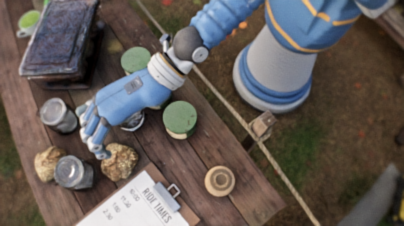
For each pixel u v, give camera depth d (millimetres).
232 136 770
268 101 1598
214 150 752
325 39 1030
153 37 923
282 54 1313
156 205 682
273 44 1317
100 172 721
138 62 792
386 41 2040
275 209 682
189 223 664
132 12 978
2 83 846
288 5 1072
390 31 1714
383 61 1947
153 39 919
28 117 789
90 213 669
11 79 853
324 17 936
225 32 479
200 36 474
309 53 1164
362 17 2160
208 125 784
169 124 710
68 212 670
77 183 612
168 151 750
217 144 760
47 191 692
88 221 658
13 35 944
